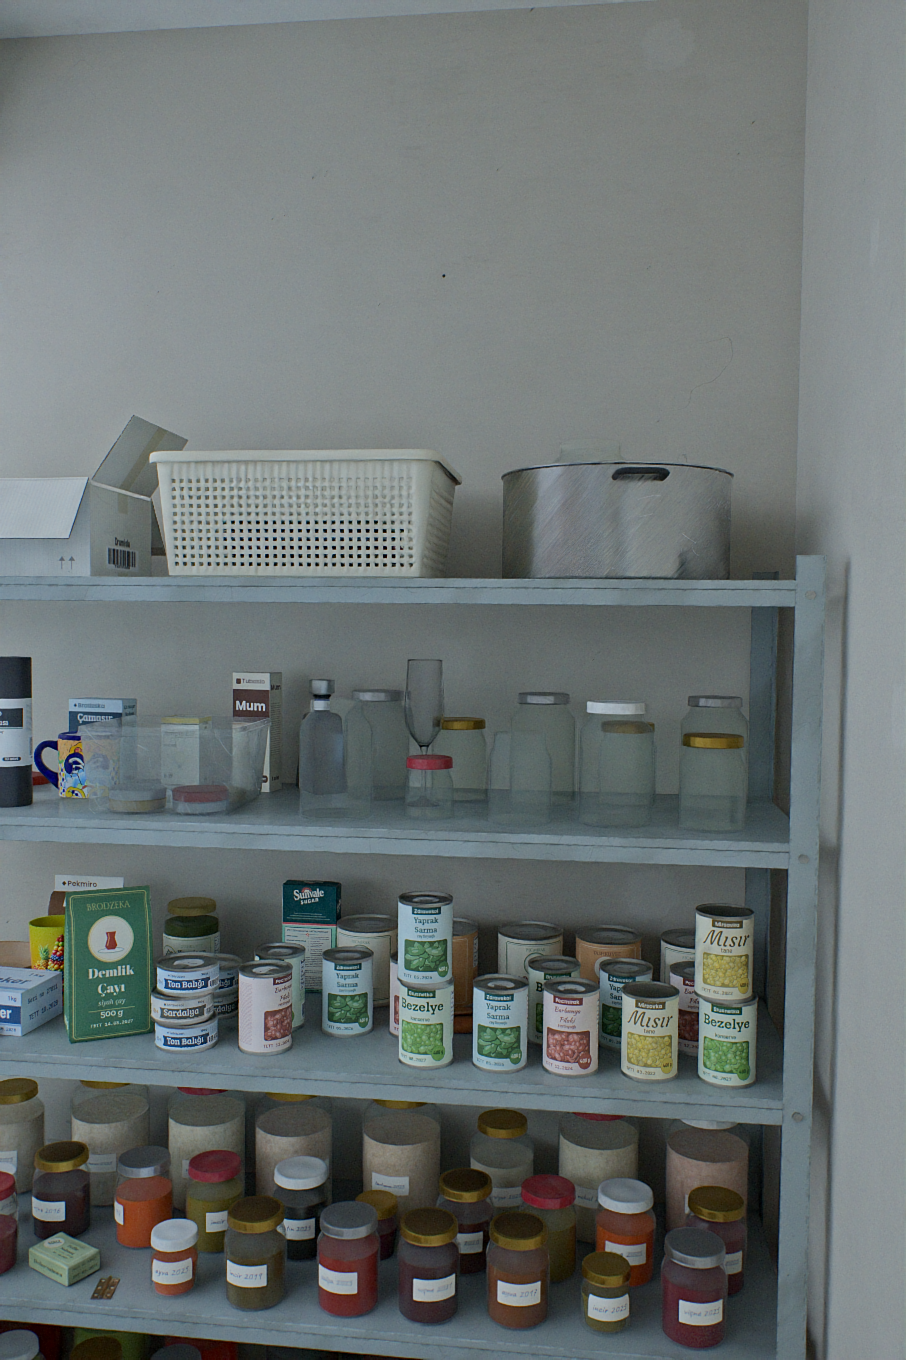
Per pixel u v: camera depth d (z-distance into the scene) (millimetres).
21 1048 1606
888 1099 1197
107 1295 1615
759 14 1805
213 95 1923
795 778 1433
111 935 1644
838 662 1486
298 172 1911
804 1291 1461
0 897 2039
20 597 1558
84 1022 1629
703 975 1500
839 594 1487
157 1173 1740
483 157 1870
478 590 1477
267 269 1925
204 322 1943
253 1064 1557
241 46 1913
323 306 1916
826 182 1624
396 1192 1785
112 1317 1589
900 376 1199
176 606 1972
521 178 1864
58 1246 1681
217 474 1581
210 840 1539
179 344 1950
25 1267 1684
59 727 2010
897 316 1216
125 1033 1654
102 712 1848
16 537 1580
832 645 1526
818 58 1703
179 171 1937
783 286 1819
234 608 1959
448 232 1883
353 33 1888
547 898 1913
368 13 1873
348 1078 1529
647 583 1449
